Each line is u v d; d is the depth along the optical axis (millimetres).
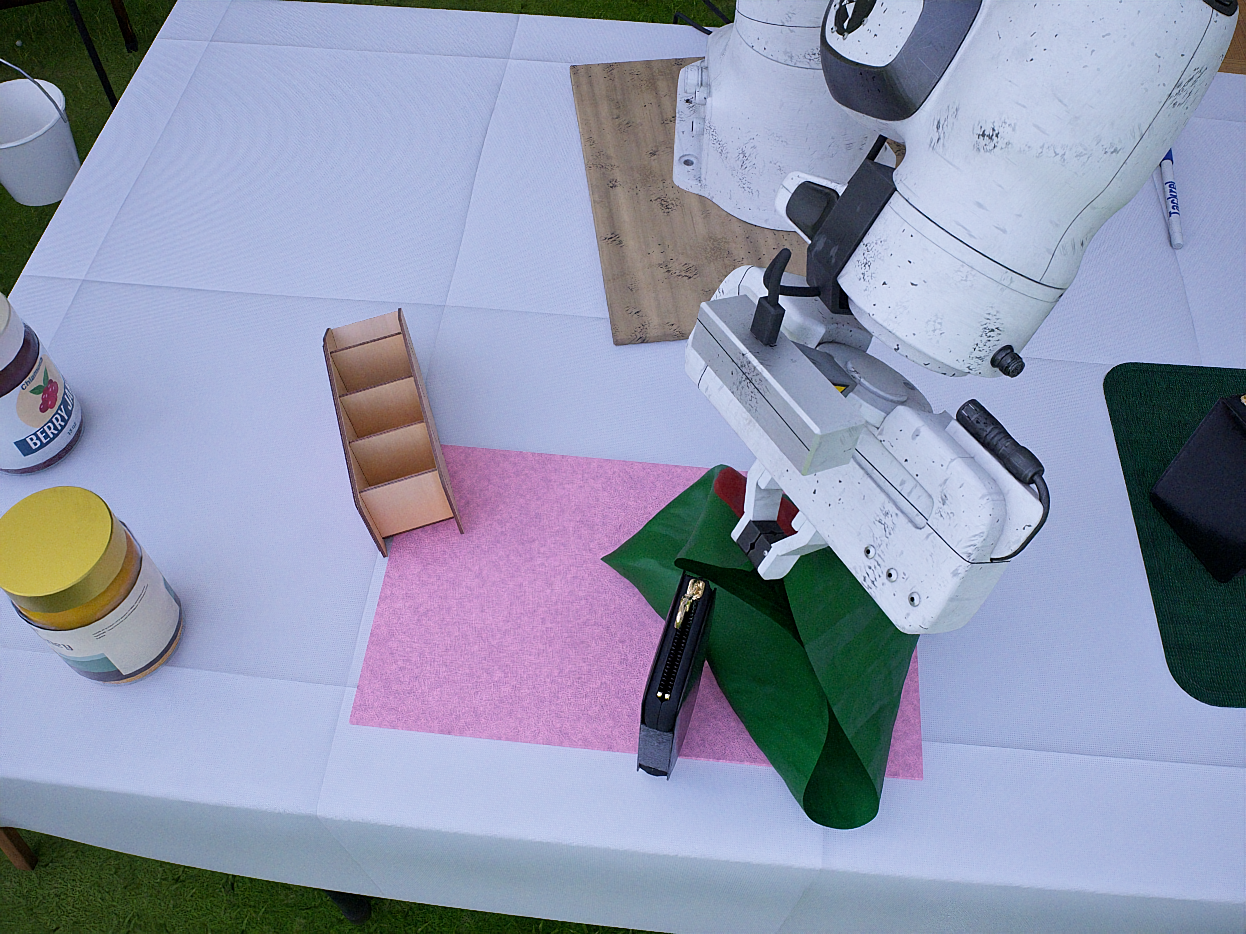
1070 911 637
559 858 638
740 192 855
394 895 795
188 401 773
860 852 604
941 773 630
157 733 636
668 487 734
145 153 922
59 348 800
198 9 1041
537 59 1000
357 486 657
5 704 644
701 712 645
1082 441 765
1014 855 603
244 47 1007
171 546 707
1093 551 715
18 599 560
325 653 667
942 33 426
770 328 446
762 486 534
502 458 745
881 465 474
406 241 865
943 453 447
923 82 435
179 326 813
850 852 604
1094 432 769
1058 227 415
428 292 835
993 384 792
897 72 439
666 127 931
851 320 523
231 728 639
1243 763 634
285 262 851
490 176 909
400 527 699
